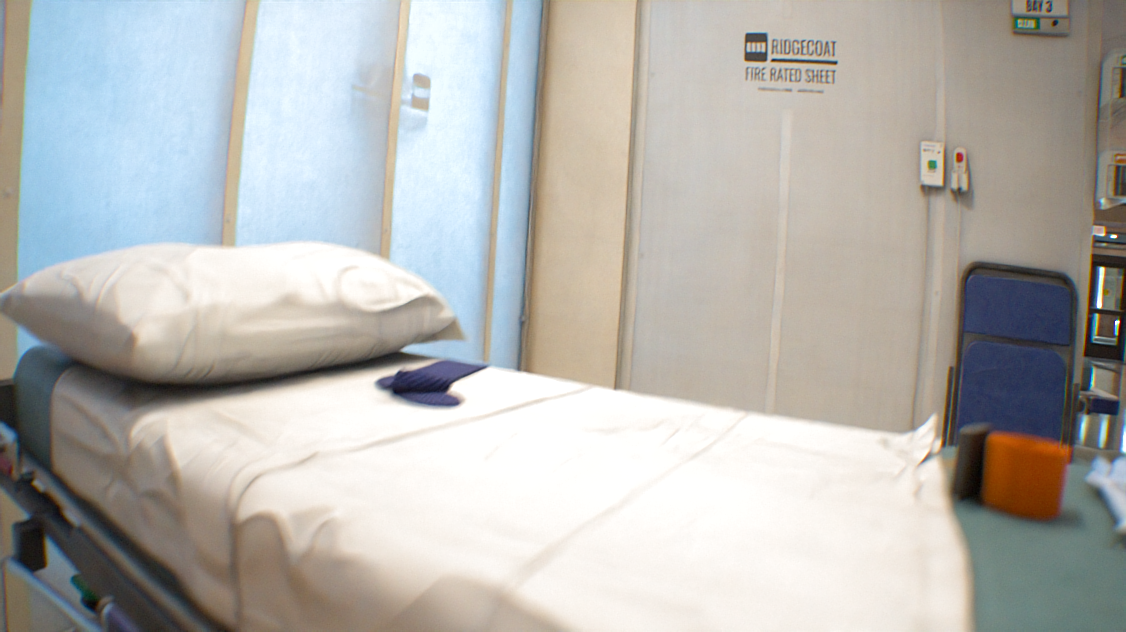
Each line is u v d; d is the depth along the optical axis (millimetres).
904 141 2113
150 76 1250
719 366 2471
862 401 2214
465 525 445
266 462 512
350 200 1876
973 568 399
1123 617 320
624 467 603
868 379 2203
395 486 504
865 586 374
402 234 2088
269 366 783
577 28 2678
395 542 412
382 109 1951
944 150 2039
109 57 1148
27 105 1006
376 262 1021
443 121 2215
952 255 2042
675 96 2526
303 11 1631
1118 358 13009
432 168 2189
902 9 2083
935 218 2067
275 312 770
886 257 2163
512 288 2682
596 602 356
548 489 537
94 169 1154
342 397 779
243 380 781
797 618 342
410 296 1040
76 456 638
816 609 351
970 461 539
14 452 706
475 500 498
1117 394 6967
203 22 1356
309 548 424
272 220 1631
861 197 2201
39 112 1027
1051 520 482
